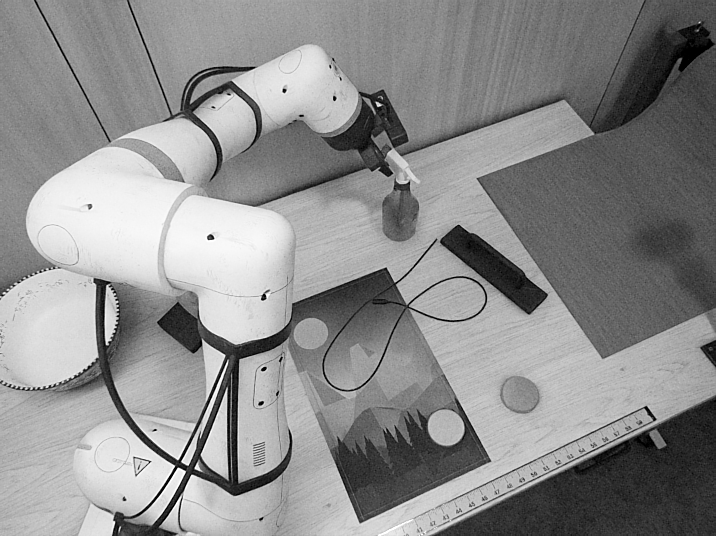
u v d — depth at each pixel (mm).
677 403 1133
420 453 1089
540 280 1276
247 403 700
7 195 1092
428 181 1420
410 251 1319
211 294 621
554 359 1182
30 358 1160
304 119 995
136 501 815
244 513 783
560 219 1355
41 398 1155
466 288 1268
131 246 601
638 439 1989
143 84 1024
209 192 1304
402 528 1024
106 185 620
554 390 1149
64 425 1127
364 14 1097
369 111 1054
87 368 1052
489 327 1220
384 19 1125
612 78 1590
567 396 1143
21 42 884
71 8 875
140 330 1228
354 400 1143
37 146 1036
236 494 747
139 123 1085
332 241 1335
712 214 1356
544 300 1251
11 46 883
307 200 1396
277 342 665
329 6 1052
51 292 1191
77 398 1154
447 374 1169
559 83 1511
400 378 1164
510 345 1199
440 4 1151
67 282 1184
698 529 1844
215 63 1050
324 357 1185
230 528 800
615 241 1322
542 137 1488
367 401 1141
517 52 1352
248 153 1258
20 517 1043
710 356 1172
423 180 1422
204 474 731
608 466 1945
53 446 1107
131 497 815
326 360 1186
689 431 2000
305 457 1090
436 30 1200
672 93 1443
